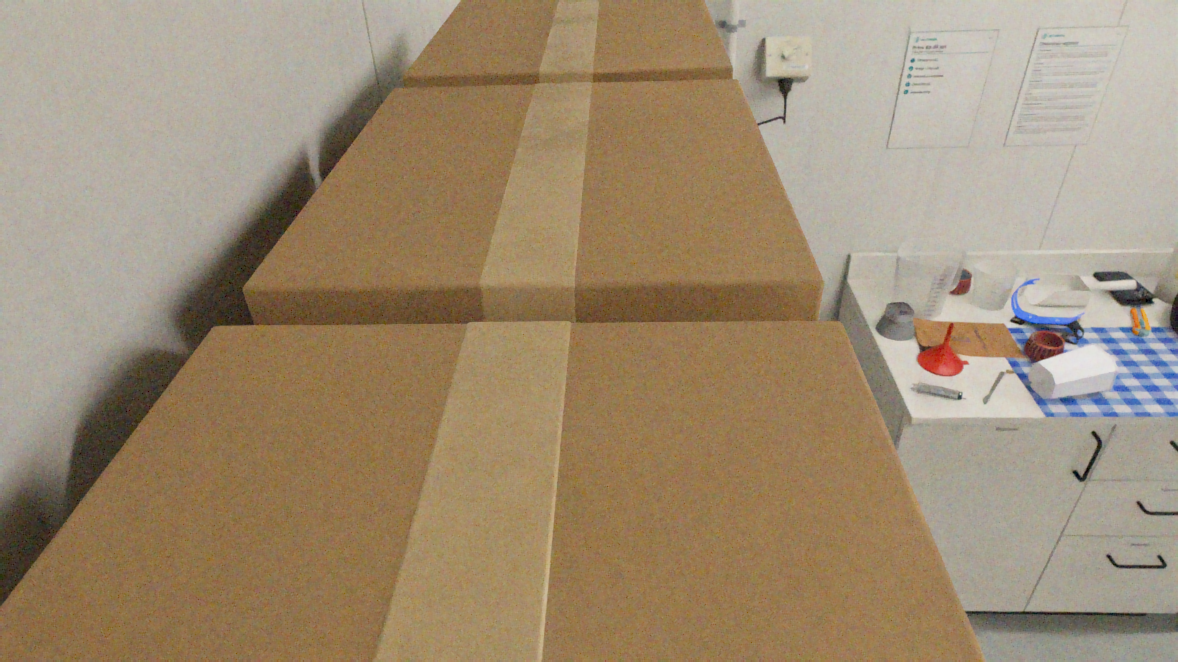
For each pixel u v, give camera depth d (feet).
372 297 1.208
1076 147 6.538
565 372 0.997
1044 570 6.779
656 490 0.823
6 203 1.053
